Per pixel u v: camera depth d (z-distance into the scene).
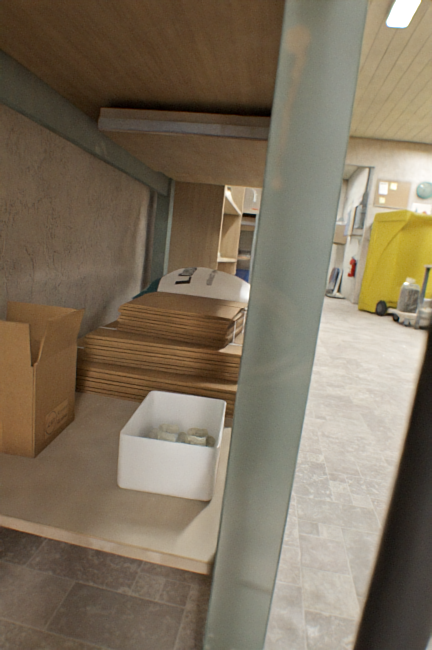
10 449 0.641
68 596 0.558
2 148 0.911
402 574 0.127
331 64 0.326
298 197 0.348
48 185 1.116
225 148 1.014
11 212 0.977
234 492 0.405
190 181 1.989
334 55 0.324
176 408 0.767
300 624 0.555
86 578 0.594
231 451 0.398
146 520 0.527
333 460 1.062
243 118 0.912
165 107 0.980
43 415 0.656
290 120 0.338
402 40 3.193
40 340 0.768
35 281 1.122
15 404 0.625
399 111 4.645
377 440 1.220
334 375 1.917
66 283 1.295
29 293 1.101
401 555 0.127
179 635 0.520
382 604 0.132
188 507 0.565
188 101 0.924
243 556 0.416
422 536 0.122
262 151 1.002
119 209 1.632
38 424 0.642
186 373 0.968
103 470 0.633
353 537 0.757
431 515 0.120
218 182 1.932
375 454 1.123
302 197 0.347
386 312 4.823
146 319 1.041
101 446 0.707
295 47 0.328
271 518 0.404
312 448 1.120
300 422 0.382
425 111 4.539
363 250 6.017
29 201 1.042
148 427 0.772
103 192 1.465
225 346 1.013
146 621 0.535
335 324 3.683
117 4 0.566
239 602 0.427
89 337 0.976
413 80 3.846
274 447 0.390
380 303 4.821
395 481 0.132
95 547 0.486
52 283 1.211
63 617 0.524
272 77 0.752
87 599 0.558
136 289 1.975
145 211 1.945
